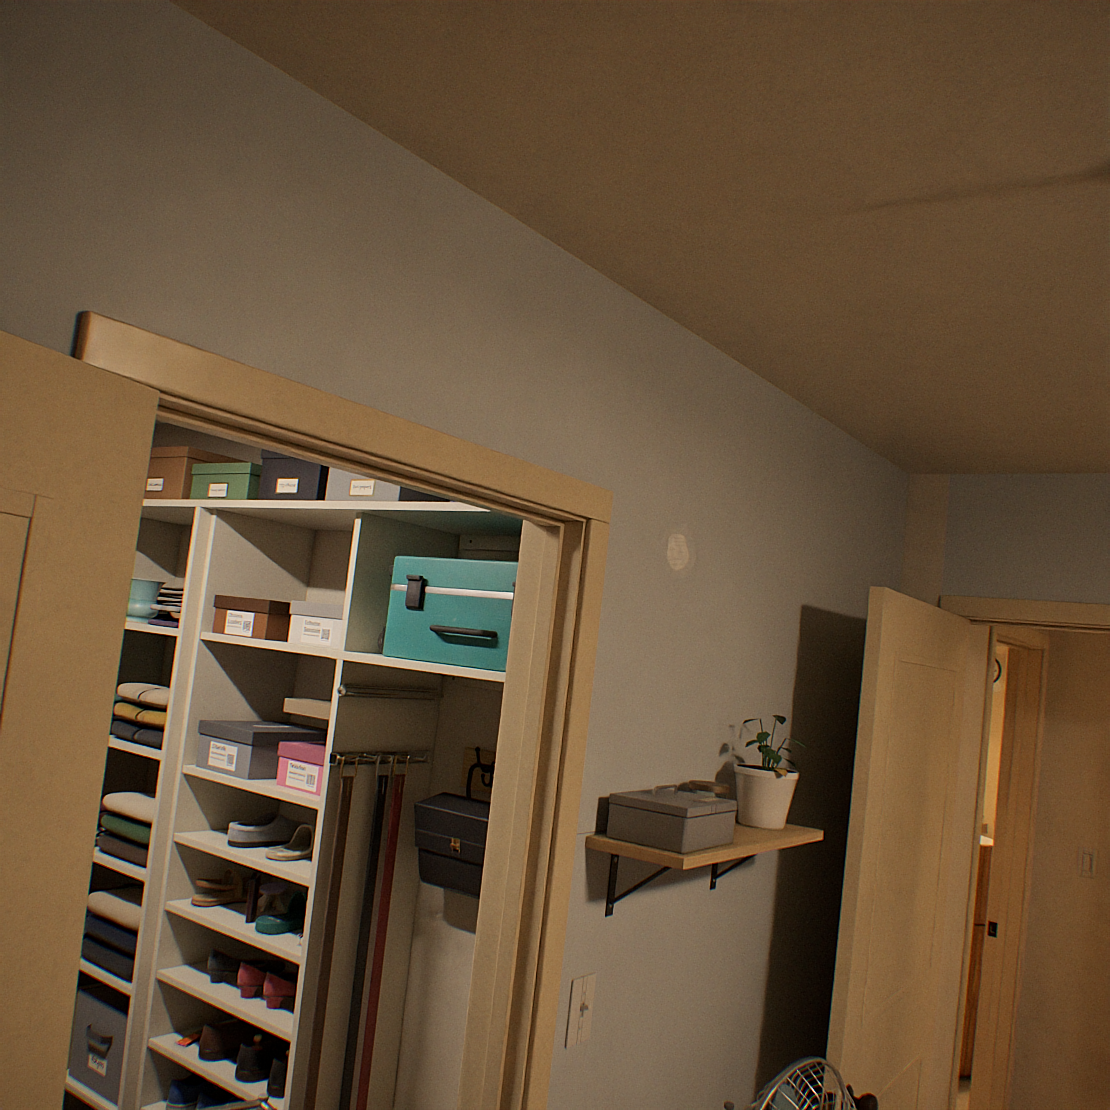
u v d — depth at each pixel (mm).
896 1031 2526
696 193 1435
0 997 917
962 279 1621
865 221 1458
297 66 1211
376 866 2544
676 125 1256
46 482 934
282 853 2596
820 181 1356
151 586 3028
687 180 1399
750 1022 2369
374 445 1352
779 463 2384
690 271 1725
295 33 1142
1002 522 2962
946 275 1613
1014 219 1393
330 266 1298
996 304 1706
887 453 2897
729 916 2259
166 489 3009
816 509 2567
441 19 1088
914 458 2920
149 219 1094
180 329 1130
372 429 1348
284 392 1231
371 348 1359
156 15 1088
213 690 2861
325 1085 2479
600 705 1821
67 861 984
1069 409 2258
